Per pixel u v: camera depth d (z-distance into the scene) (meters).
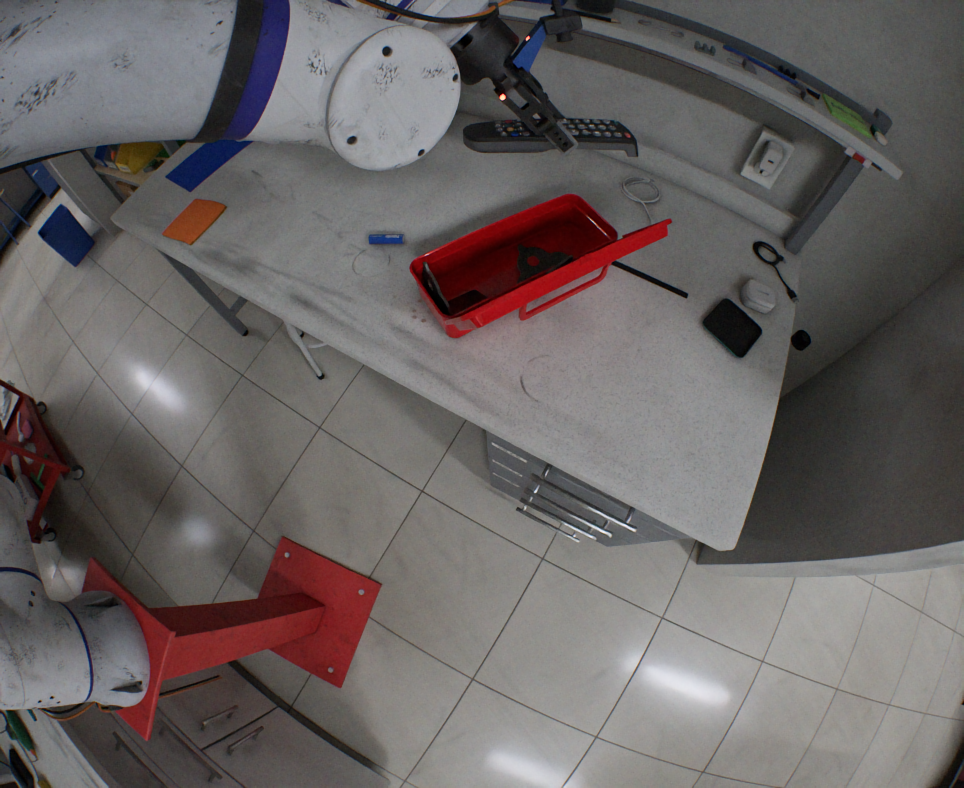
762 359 0.616
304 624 1.061
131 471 1.364
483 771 1.005
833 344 0.891
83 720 0.397
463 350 0.626
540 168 0.782
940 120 0.291
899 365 0.632
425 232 0.717
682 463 0.557
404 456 1.388
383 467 1.376
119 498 1.320
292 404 1.462
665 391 0.597
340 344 0.634
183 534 1.279
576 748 1.028
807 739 0.947
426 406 1.452
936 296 0.535
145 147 1.348
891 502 0.526
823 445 0.842
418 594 1.223
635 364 0.614
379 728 1.058
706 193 0.747
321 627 1.167
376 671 1.130
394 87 0.192
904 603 1.094
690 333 0.634
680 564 1.238
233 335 1.582
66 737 0.305
